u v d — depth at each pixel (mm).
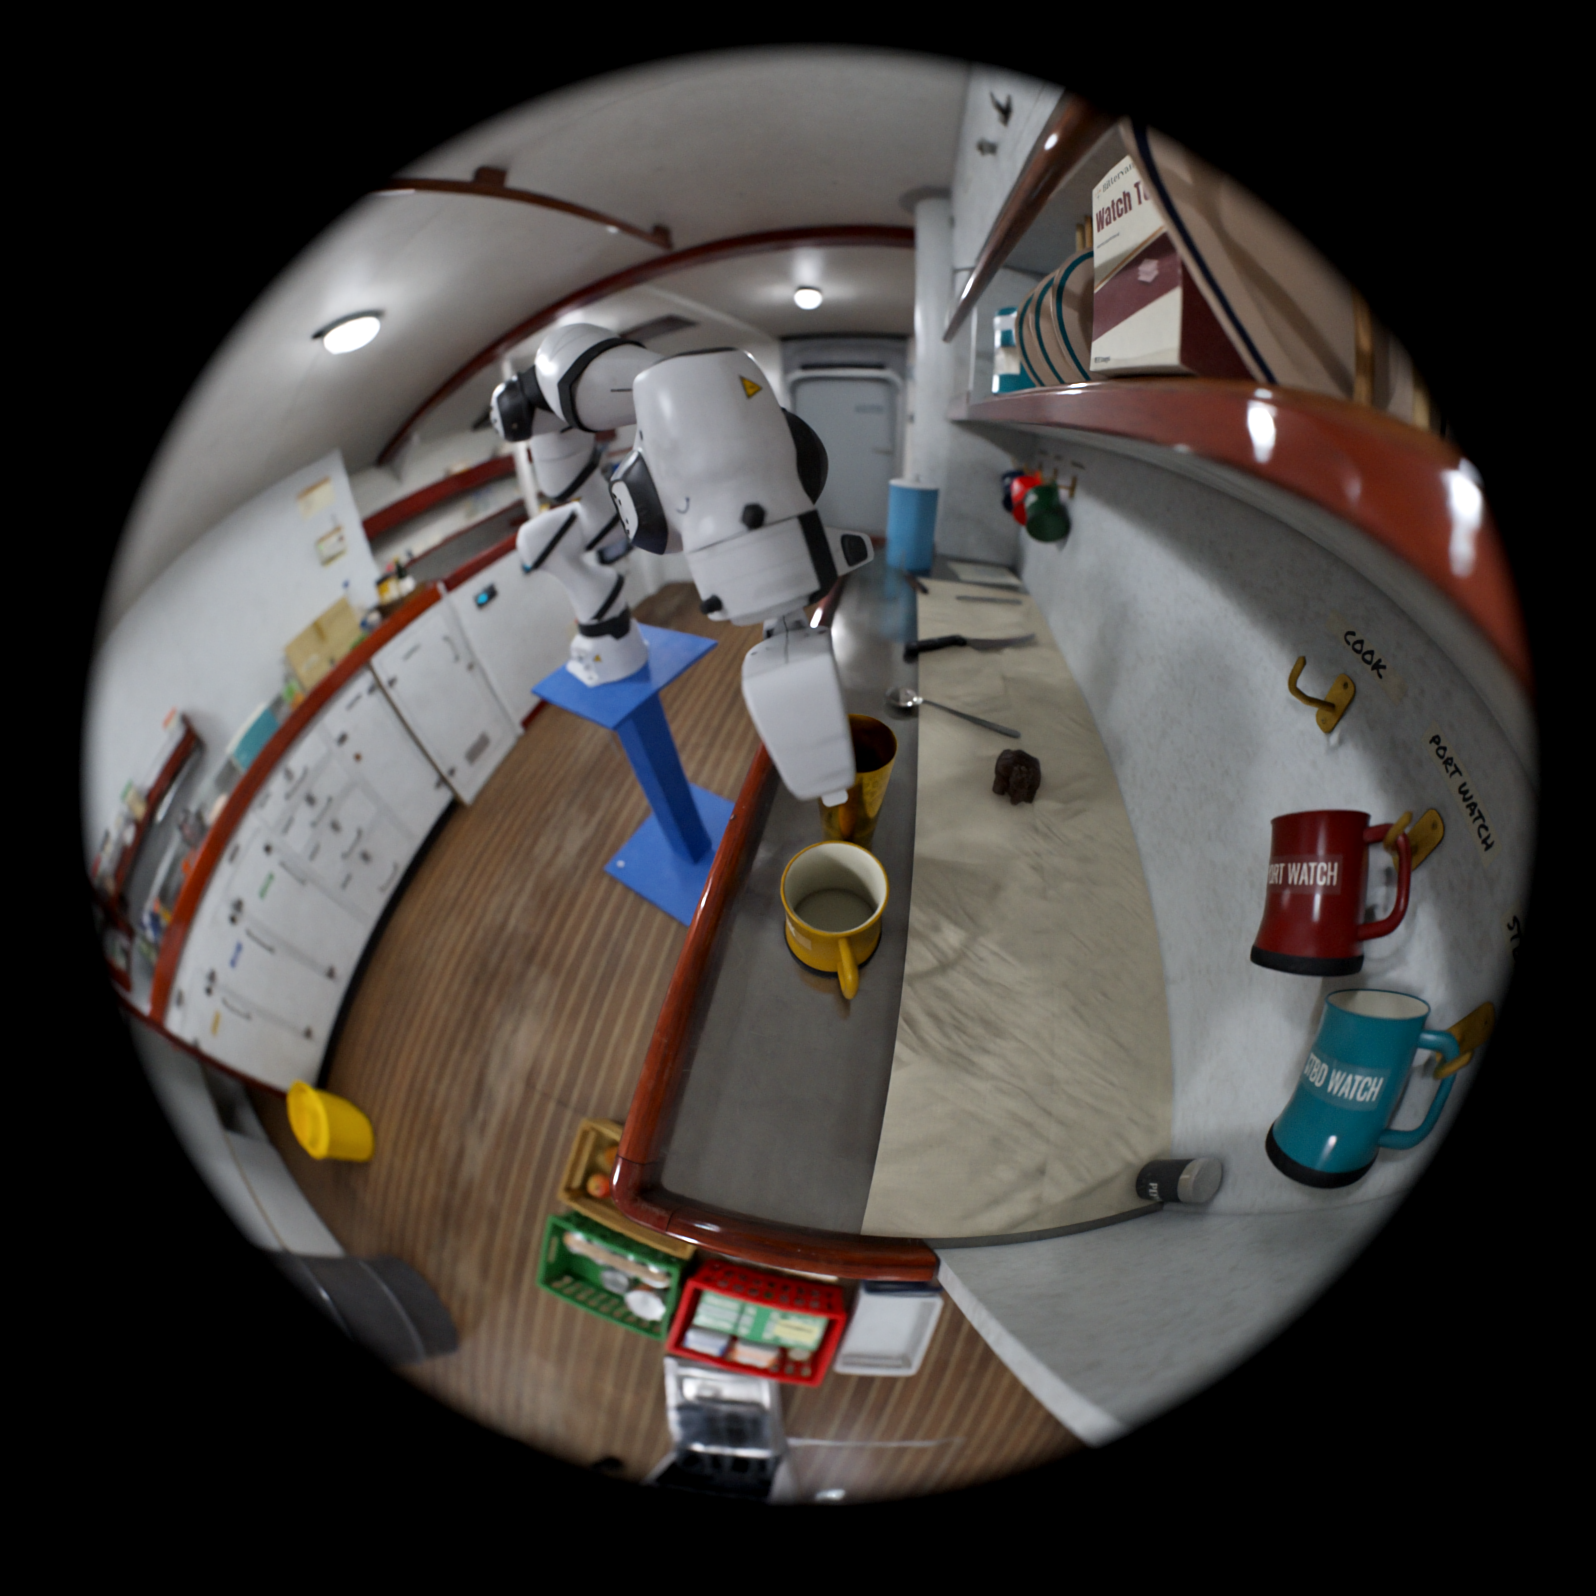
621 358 243
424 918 1225
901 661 680
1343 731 129
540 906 1317
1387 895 73
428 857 1431
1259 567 201
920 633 744
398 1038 862
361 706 1003
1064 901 382
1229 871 249
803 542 220
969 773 507
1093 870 403
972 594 879
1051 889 393
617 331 1270
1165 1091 227
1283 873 137
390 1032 867
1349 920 86
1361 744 111
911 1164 232
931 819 462
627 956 1212
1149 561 393
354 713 973
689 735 1914
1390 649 74
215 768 459
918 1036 308
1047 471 716
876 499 3183
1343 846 98
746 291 1100
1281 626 188
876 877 332
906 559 949
